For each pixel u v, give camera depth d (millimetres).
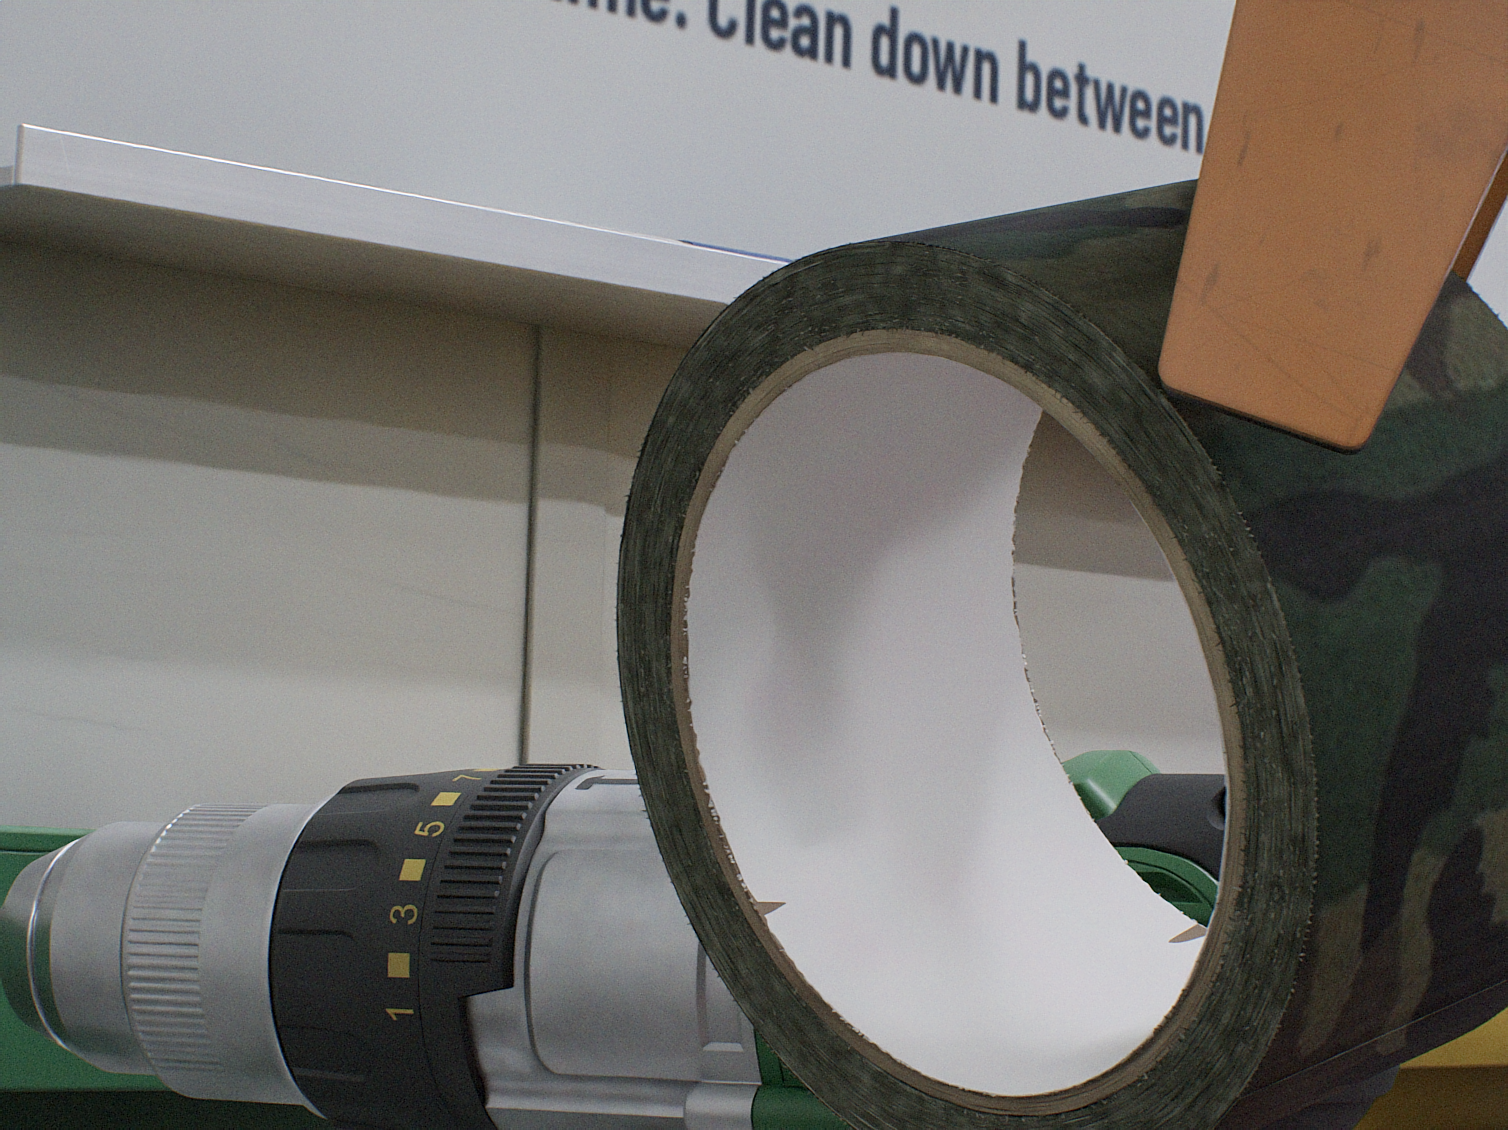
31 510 1031
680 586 420
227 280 1079
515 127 1132
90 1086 649
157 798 1057
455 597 1133
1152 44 1334
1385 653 364
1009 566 455
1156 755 1349
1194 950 438
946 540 446
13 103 1010
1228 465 359
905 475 436
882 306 387
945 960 427
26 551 1030
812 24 1219
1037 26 1293
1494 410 385
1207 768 1368
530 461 1155
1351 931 367
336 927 536
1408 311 349
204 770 1068
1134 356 364
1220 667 363
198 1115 690
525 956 523
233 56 1061
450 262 1041
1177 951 437
